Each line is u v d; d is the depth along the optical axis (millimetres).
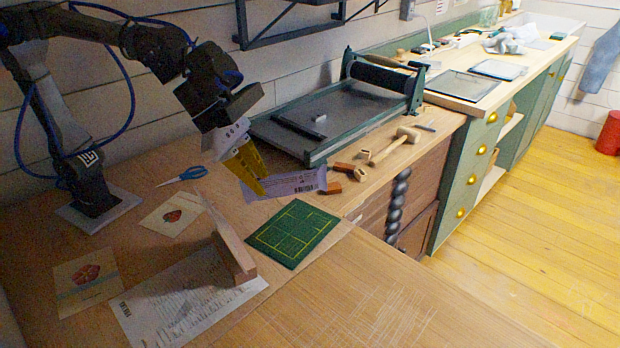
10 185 841
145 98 997
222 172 972
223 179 945
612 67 2689
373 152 1136
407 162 1110
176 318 610
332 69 1545
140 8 893
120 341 576
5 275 683
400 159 1102
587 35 2714
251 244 749
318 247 747
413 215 1474
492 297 1700
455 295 651
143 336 583
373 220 1179
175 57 554
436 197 1616
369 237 772
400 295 651
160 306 629
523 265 1860
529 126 2322
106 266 703
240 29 1069
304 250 736
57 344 571
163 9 934
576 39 2146
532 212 2206
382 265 708
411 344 574
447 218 1724
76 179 746
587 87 2717
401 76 1295
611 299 1688
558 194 2354
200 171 967
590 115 2915
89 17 573
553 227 2096
